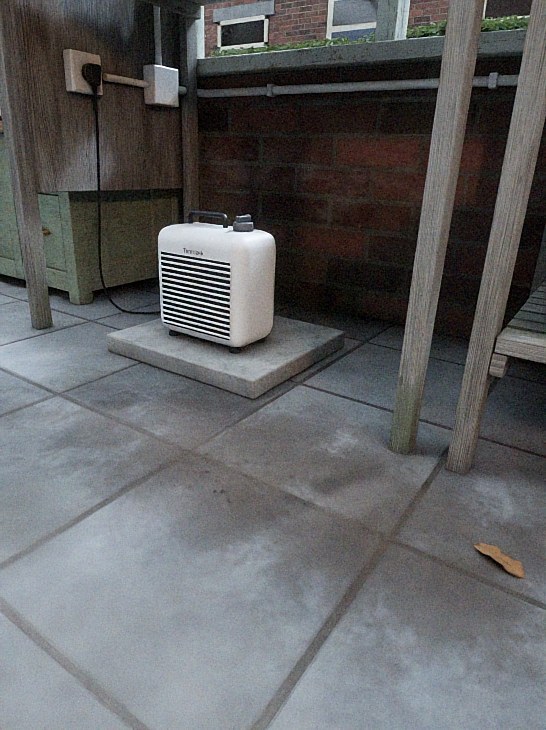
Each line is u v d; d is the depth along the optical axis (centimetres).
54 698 37.9
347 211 130.1
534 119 51.7
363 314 136.0
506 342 59.6
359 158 124.4
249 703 38.2
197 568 50.8
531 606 47.7
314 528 56.8
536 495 64.3
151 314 131.8
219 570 50.7
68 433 74.4
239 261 88.8
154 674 40.1
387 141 119.4
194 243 92.6
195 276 94.5
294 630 44.4
